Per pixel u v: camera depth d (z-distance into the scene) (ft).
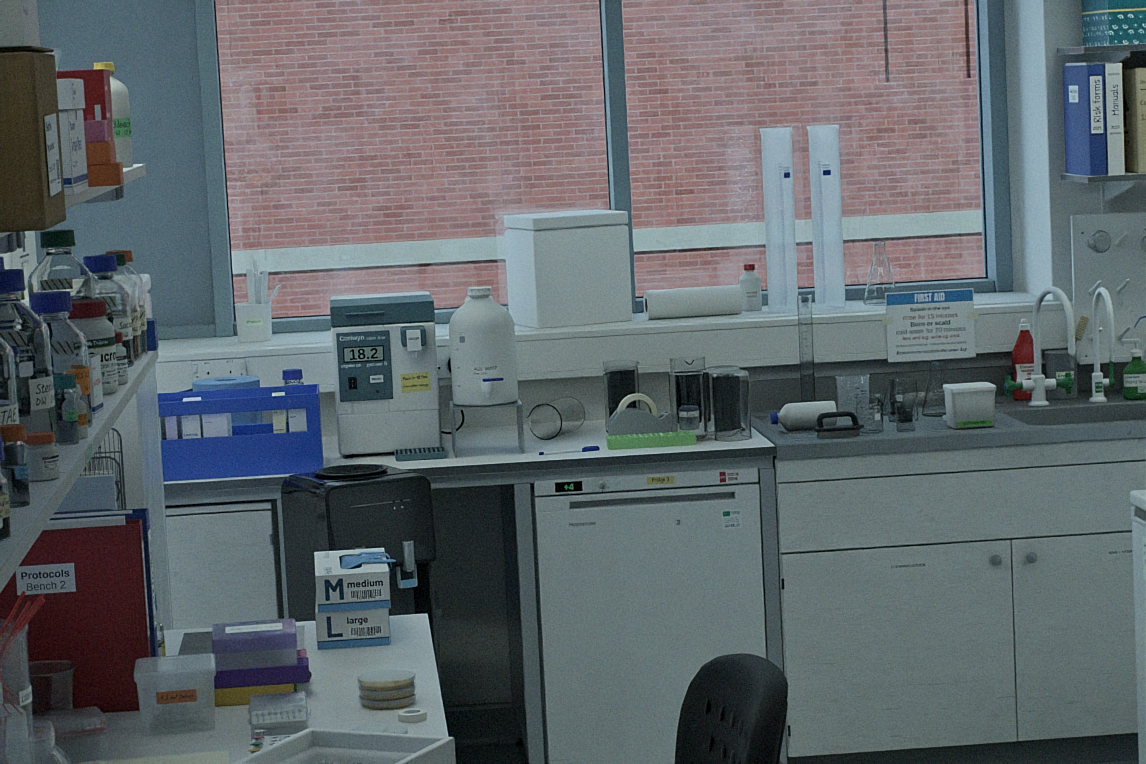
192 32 25.940
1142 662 20.929
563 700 23.052
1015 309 25.263
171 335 26.009
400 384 23.436
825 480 23.056
